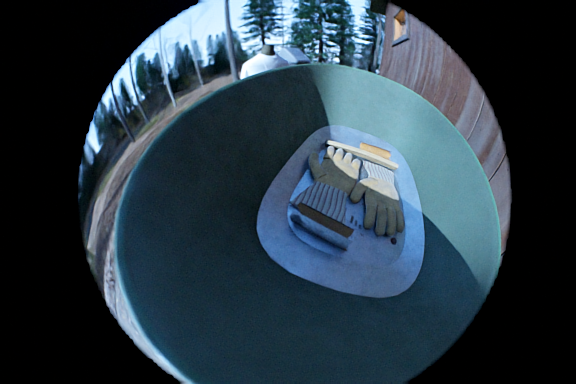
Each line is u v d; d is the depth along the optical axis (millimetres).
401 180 337
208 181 160
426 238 200
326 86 411
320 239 246
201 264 92
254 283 119
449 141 179
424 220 227
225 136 184
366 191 296
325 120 442
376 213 252
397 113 376
